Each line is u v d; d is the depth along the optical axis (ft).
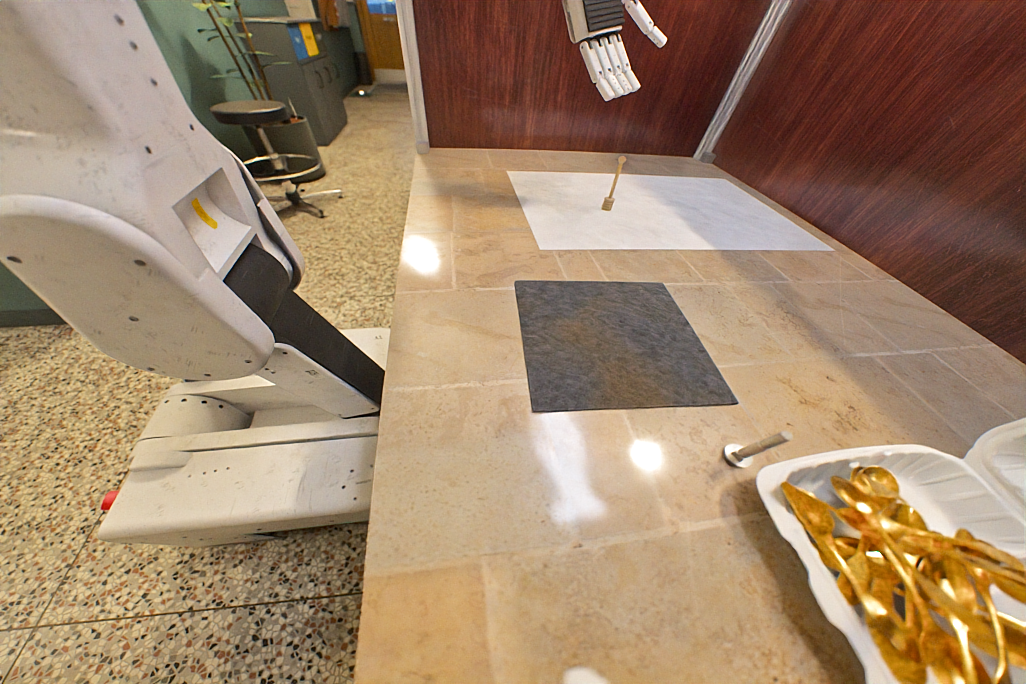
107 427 3.157
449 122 2.578
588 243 1.740
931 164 1.537
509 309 1.333
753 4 2.116
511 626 0.651
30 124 0.624
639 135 2.837
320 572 2.483
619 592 0.703
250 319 1.103
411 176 8.075
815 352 1.276
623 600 0.693
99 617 2.177
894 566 0.655
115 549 2.466
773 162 2.371
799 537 0.704
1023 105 1.237
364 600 0.665
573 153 2.858
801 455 0.959
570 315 1.311
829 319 1.434
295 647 2.164
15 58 0.541
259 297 1.233
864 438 1.012
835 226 2.013
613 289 1.450
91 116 0.634
